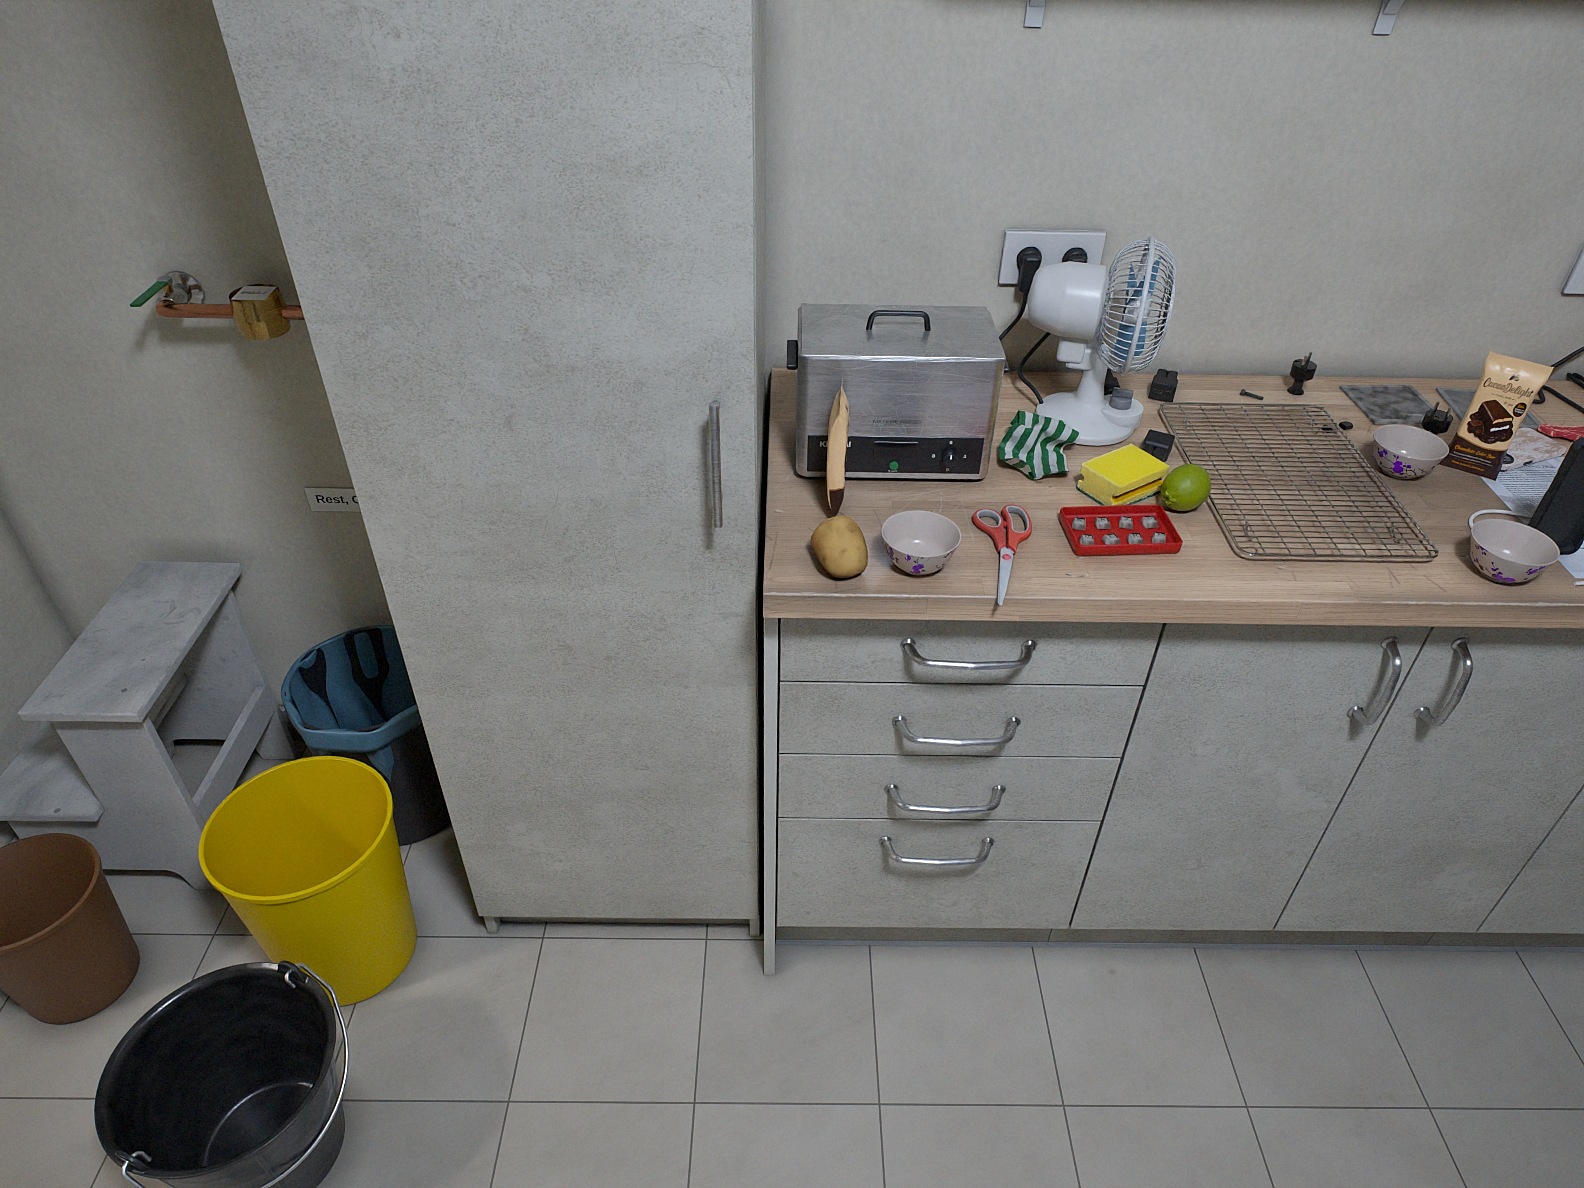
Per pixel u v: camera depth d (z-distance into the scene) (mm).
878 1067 1754
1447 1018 1841
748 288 1139
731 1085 1725
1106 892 1727
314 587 2052
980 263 1647
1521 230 1616
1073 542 1352
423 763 1972
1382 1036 1813
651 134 1039
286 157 1052
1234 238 1623
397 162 1056
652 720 1558
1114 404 1576
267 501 1925
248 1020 1627
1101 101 1498
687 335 1173
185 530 1966
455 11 971
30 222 1604
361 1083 1716
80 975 1728
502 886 1813
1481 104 1502
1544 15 1431
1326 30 1442
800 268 1651
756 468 1306
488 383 1210
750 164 1057
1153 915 1768
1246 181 1569
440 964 1885
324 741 1833
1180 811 1598
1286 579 1320
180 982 1849
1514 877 1703
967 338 1399
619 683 1510
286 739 2215
